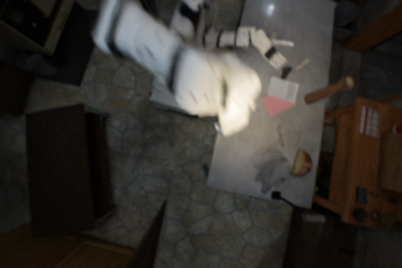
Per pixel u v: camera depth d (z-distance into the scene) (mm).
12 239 1296
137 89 1844
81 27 1935
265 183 939
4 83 1553
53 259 1222
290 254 1499
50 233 1242
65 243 1426
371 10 1590
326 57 1072
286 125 1015
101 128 1626
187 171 1738
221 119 385
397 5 1316
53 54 1733
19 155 1751
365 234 1238
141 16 248
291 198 963
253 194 965
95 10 1964
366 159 1006
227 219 1681
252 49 1076
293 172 951
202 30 918
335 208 1081
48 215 1259
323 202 1193
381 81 1870
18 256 1157
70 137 1334
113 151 1761
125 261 1399
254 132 1010
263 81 1049
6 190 1705
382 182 961
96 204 1539
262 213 1689
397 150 917
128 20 251
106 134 1782
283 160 971
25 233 1405
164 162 1748
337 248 1220
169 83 265
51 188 1284
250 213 1689
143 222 1675
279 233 1665
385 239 1095
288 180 976
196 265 1626
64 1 1660
